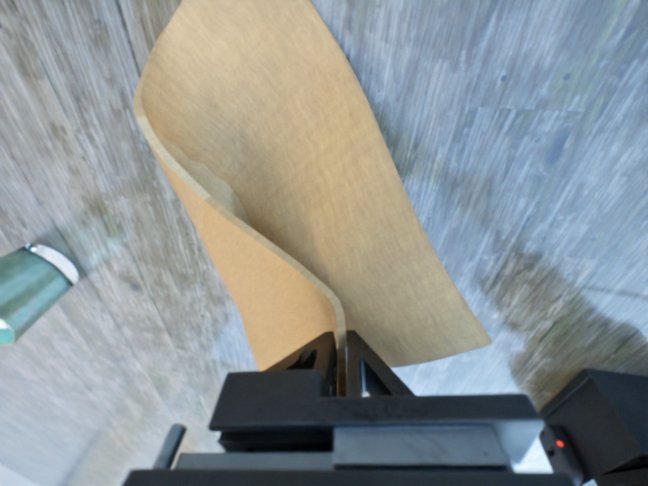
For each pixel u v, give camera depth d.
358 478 0.063
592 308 0.217
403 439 0.071
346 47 0.143
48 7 0.150
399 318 0.125
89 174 0.207
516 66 0.138
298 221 0.157
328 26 0.139
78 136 0.191
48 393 0.467
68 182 0.214
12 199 0.231
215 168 0.178
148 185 0.206
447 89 0.147
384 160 0.125
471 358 0.271
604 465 0.230
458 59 0.139
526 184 0.170
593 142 0.152
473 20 0.130
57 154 0.201
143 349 0.343
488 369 0.277
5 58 0.168
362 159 0.132
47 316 0.328
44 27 0.155
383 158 0.125
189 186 0.126
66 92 0.174
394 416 0.073
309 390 0.082
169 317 0.297
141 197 0.213
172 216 0.219
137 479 0.069
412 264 0.117
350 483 0.063
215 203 0.129
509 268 0.206
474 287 0.220
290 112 0.157
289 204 0.163
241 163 0.181
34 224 0.244
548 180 0.167
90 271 0.271
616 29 0.126
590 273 0.199
